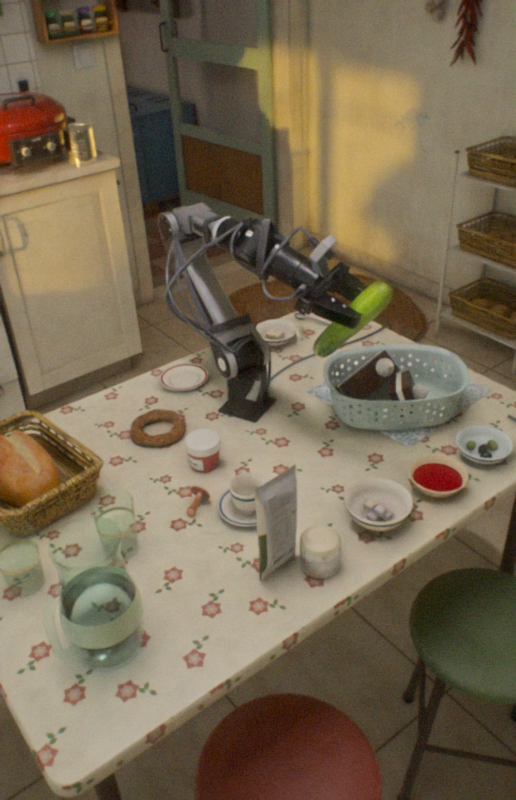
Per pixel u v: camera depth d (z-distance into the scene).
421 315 3.314
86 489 1.233
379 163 3.424
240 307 3.474
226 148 4.078
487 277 3.123
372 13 3.129
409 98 3.139
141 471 1.317
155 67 4.695
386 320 3.290
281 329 1.711
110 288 2.750
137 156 4.467
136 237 3.376
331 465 1.304
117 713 0.918
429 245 3.363
